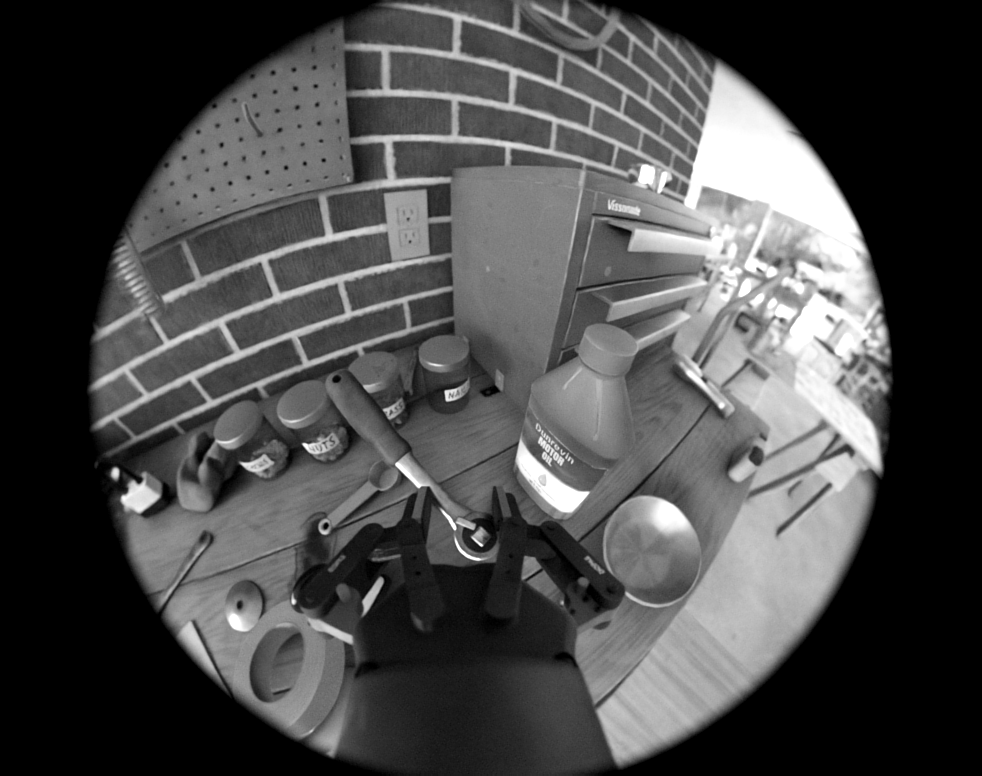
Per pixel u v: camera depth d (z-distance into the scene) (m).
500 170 0.244
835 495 0.981
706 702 0.124
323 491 0.291
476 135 0.317
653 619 0.193
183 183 0.140
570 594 0.090
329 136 0.213
